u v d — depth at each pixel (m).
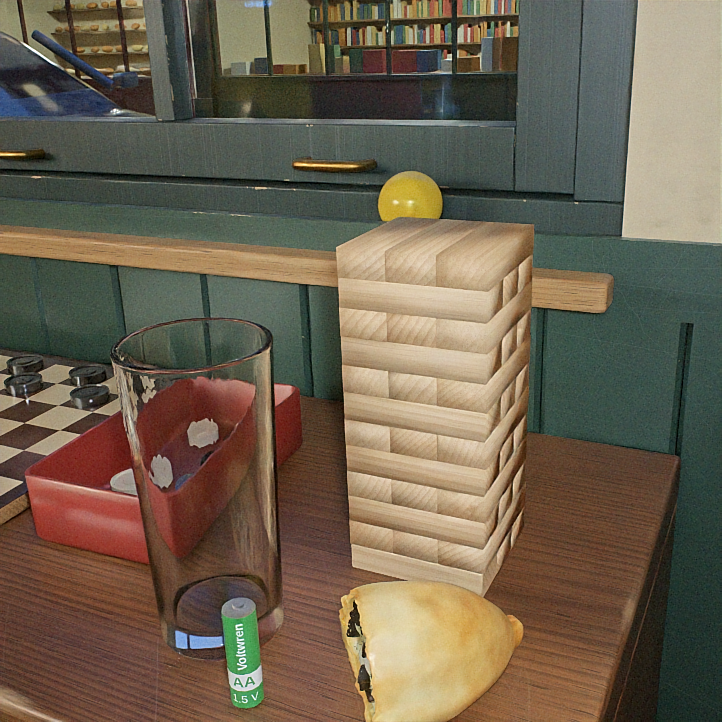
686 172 0.536
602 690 0.388
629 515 0.523
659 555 0.528
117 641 0.431
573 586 0.460
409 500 0.452
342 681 0.399
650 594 0.509
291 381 0.721
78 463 0.549
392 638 0.353
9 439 0.626
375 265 0.415
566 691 0.388
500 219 0.686
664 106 0.529
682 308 0.557
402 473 0.448
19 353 0.798
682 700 0.661
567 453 0.601
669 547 0.590
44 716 0.387
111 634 0.437
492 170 0.693
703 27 0.506
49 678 0.408
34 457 0.598
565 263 0.581
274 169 0.779
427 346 0.417
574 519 0.521
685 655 0.648
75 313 0.803
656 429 0.600
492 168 0.692
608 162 0.637
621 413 0.607
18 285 0.824
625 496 0.544
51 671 0.413
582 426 0.623
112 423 0.576
